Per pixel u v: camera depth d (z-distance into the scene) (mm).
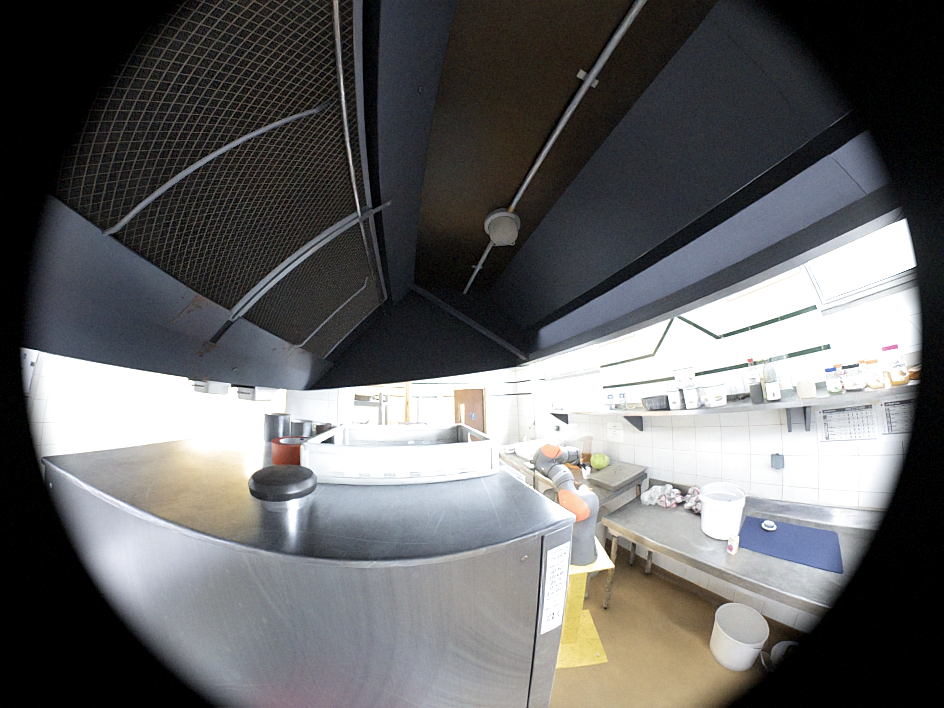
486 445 386
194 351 202
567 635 557
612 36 119
